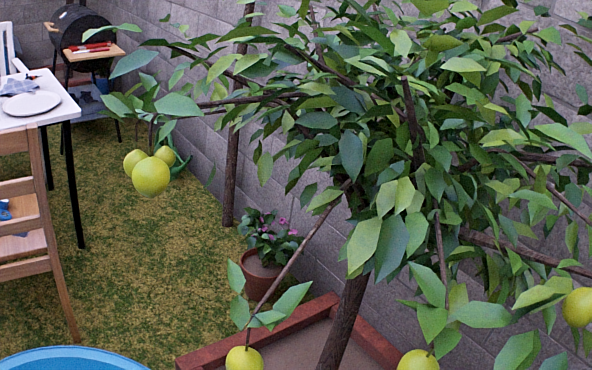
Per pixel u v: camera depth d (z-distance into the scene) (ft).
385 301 5.205
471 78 1.968
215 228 7.442
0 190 3.439
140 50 1.810
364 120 3.054
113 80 11.433
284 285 6.501
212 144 7.868
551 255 3.373
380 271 1.421
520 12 3.115
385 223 1.455
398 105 2.789
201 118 8.009
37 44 12.090
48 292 5.455
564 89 2.988
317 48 3.266
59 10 8.596
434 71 3.305
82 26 7.626
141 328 5.319
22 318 4.936
